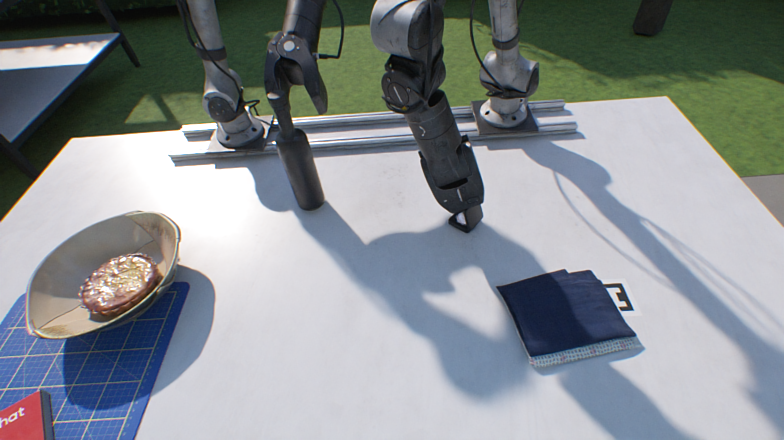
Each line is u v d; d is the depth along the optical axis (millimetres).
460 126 939
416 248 706
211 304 653
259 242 736
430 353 578
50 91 2179
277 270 692
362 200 794
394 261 690
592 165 824
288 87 725
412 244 713
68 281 663
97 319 630
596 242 693
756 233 686
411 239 721
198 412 541
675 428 496
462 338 590
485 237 714
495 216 746
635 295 621
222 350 599
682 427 496
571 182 794
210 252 727
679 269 647
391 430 513
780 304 597
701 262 654
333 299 647
